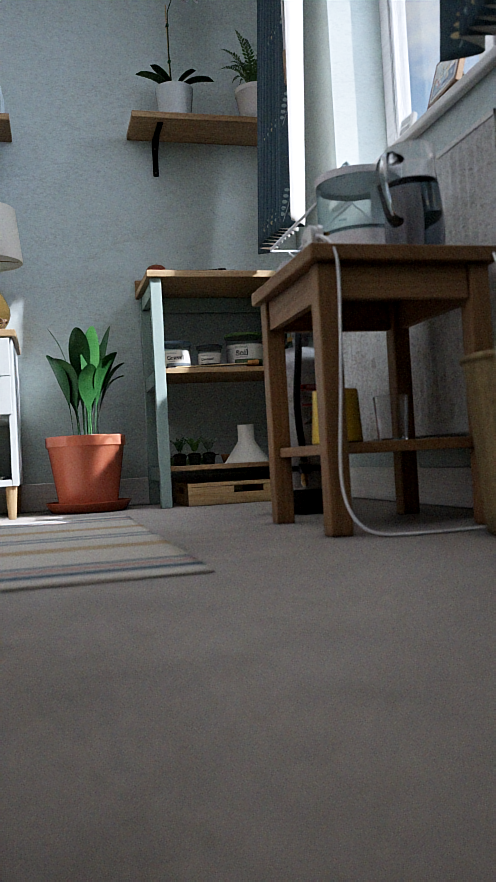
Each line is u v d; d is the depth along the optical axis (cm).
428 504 196.6
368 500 226.2
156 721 42.6
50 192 271.0
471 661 51.1
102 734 41.0
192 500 245.9
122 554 120.0
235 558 110.8
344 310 169.8
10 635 67.1
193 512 216.0
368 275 134.9
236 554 115.4
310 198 275.0
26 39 270.9
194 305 277.2
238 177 287.9
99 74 276.7
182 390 279.9
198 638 62.0
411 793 32.0
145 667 54.1
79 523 192.1
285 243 291.5
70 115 273.7
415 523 148.1
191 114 263.8
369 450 134.6
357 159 251.1
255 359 252.4
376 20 254.6
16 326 266.5
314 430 149.7
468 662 50.9
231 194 287.0
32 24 271.6
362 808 30.9
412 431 171.1
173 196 281.7
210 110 286.2
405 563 96.7
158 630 65.8
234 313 285.7
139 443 275.4
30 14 271.5
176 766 36.2
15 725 43.3
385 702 43.7
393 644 56.7
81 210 273.4
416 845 27.7
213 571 97.7
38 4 272.3
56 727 42.6
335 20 251.0
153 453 270.9
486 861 26.4
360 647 56.3
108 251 275.2
